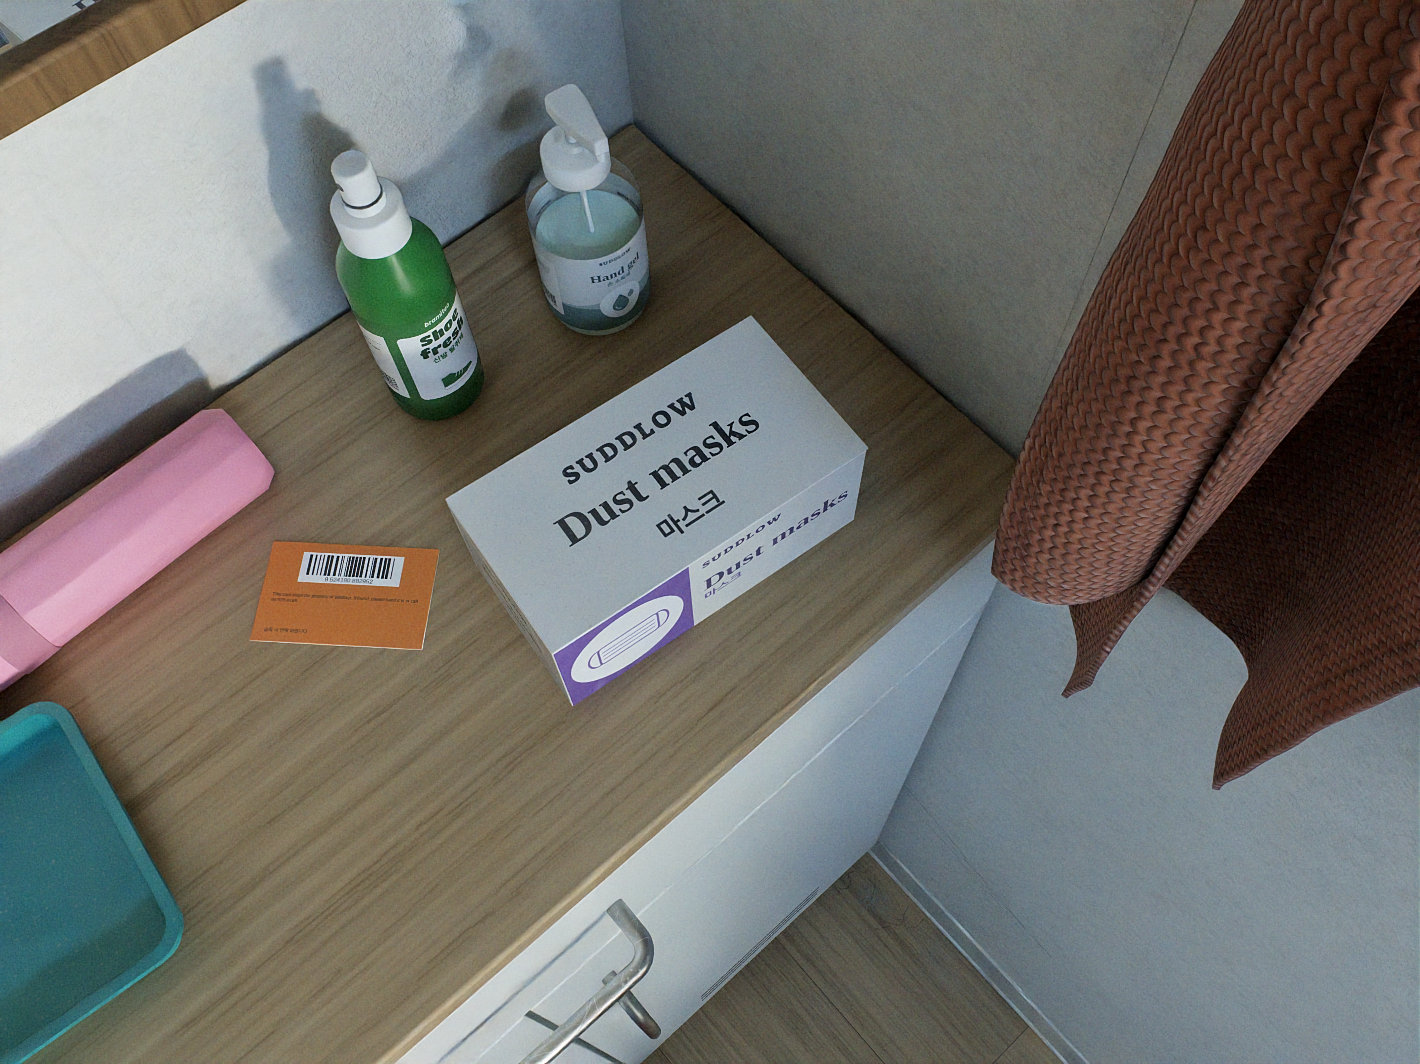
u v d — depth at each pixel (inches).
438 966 21.25
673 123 28.36
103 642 23.98
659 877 26.17
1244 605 21.79
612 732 22.99
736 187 27.92
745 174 27.21
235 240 24.03
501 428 25.89
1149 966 38.87
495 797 22.50
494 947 21.37
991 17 18.34
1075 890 39.84
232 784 22.71
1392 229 9.92
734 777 24.27
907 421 25.76
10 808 22.48
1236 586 21.72
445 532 24.86
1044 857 40.19
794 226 26.96
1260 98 10.42
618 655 22.60
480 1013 23.36
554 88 27.21
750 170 26.93
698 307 27.13
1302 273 10.78
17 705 23.45
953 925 55.08
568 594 21.01
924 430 25.66
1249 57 10.66
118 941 21.42
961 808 43.87
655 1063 54.97
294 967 21.29
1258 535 20.45
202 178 22.50
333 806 22.49
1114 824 33.90
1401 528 16.16
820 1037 55.30
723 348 23.11
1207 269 11.59
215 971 21.29
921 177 22.20
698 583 22.26
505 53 25.48
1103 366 13.59
